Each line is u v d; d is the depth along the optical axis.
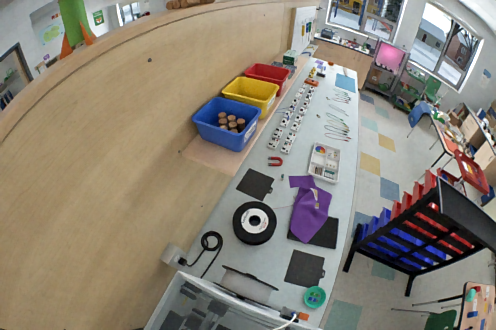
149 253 0.509
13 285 0.084
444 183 0.623
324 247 0.824
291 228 0.862
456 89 2.333
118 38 0.204
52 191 0.186
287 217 0.919
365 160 2.175
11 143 0.101
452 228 0.722
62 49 0.162
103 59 0.203
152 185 0.446
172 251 0.592
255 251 0.814
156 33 0.272
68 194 0.219
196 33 0.369
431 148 2.442
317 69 2.018
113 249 0.354
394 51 2.646
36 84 0.114
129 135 0.325
